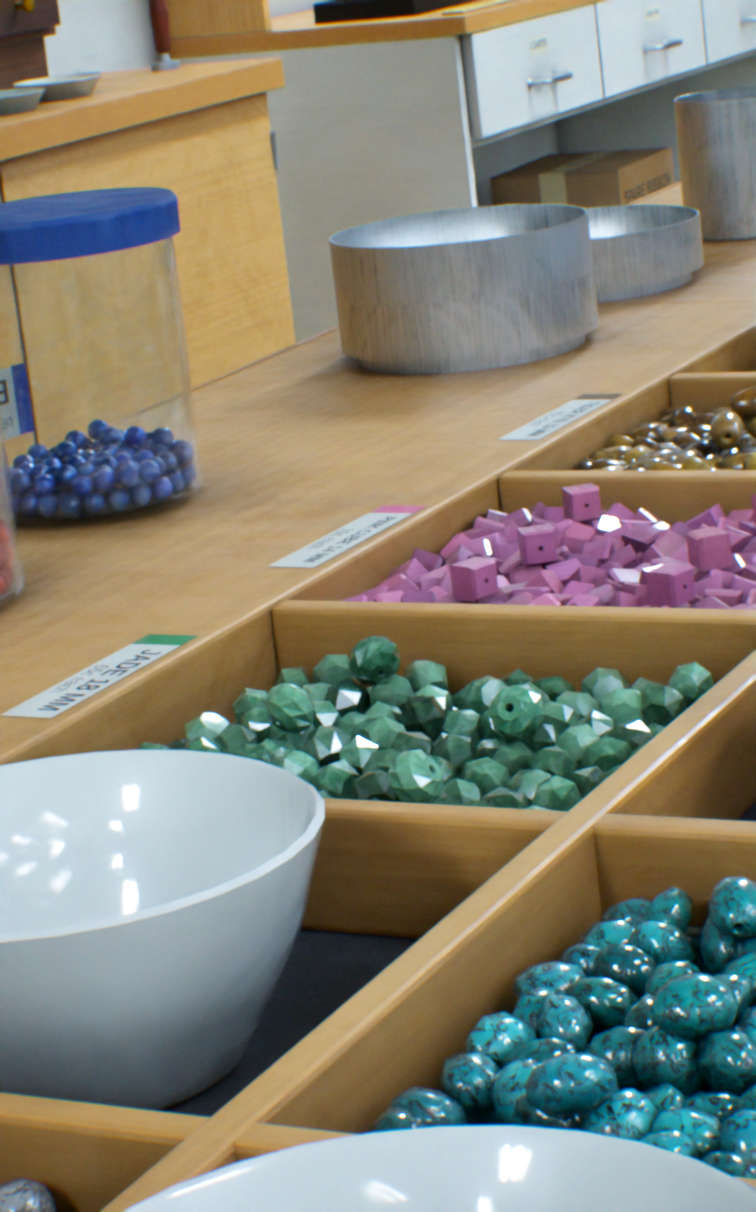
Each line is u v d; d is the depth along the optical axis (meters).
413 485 1.196
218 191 3.664
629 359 1.416
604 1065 0.628
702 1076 0.658
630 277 1.584
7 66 3.742
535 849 0.759
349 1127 0.652
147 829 0.790
